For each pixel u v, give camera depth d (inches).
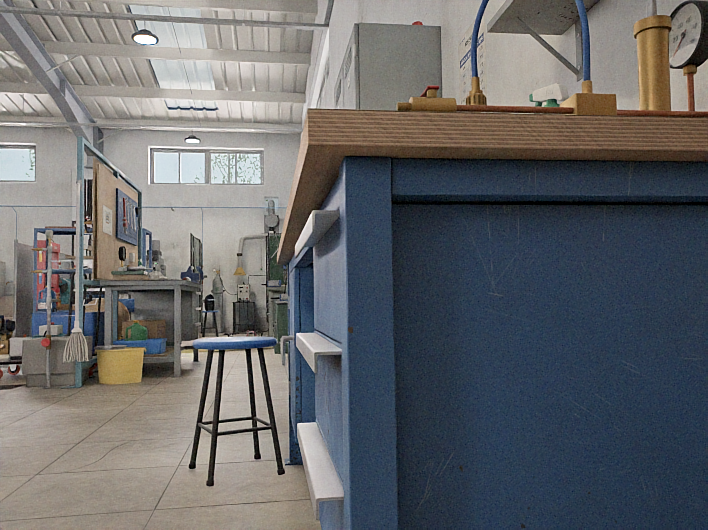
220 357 85.89
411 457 26.87
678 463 28.57
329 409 33.98
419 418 27.02
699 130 25.67
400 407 26.93
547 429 27.80
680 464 28.59
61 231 284.93
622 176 27.01
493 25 60.40
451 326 27.46
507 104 77.31
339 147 23.86
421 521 26.77
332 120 23.55
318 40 346.28
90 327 233.81
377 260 25.08
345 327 25.16
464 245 27.76
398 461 26.78
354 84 103.80
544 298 28.14
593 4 56.64
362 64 103.57
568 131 24.87
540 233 28.30
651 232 29.06
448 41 101.89
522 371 27.80
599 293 28.53
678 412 28.72
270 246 443.01
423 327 27.28
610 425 28.23
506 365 27.71
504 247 28.02
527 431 27.67
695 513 28.54
